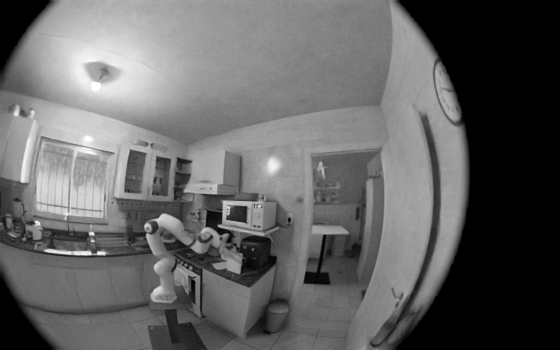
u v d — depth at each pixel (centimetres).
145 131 214.1
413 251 24.3
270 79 105.9
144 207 207.4
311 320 104.3
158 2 37.5
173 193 214.6
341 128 121.3
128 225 168.1
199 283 133.2
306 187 139.1
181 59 88.0
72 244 104.3
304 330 89.9
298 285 120.7
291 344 72.7
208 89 126.1
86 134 140.5
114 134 174.2
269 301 134.8
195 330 103.9
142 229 195.4
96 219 152.6
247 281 104.9
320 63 75.5
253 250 128.3
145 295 132.3
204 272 134.5
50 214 95.4
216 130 218.6
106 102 129.4
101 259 104.4
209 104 151.5
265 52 78.6
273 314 105.4
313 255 311.4
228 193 174.1
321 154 137.2
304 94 116.5
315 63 77.2
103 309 86.4
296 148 152.1
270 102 139.1
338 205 351.8
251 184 181.9
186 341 83.6
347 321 74.4
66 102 103.9
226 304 110.7
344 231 191.4
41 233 71.4
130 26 49.2
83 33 35.9
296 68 87.7
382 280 49.5
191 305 86.8
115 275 111.6
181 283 140.1
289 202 148.8
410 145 38.0
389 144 70.7
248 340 90.4
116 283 109.3
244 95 132.5
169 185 210.2
